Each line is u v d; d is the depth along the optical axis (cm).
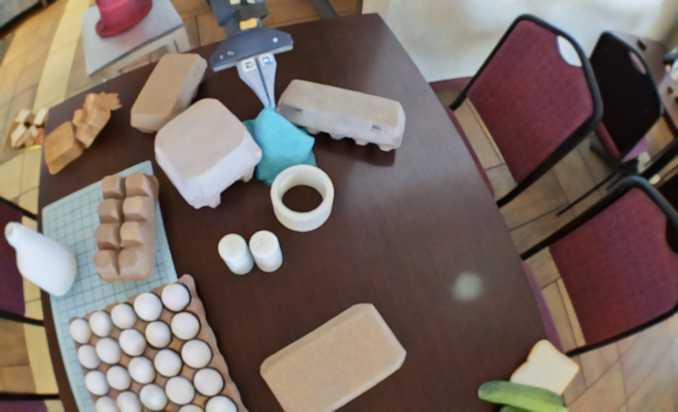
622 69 85.5
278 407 51.5
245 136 58.1
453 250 63.2
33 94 173.2
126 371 49.2
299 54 81.0
